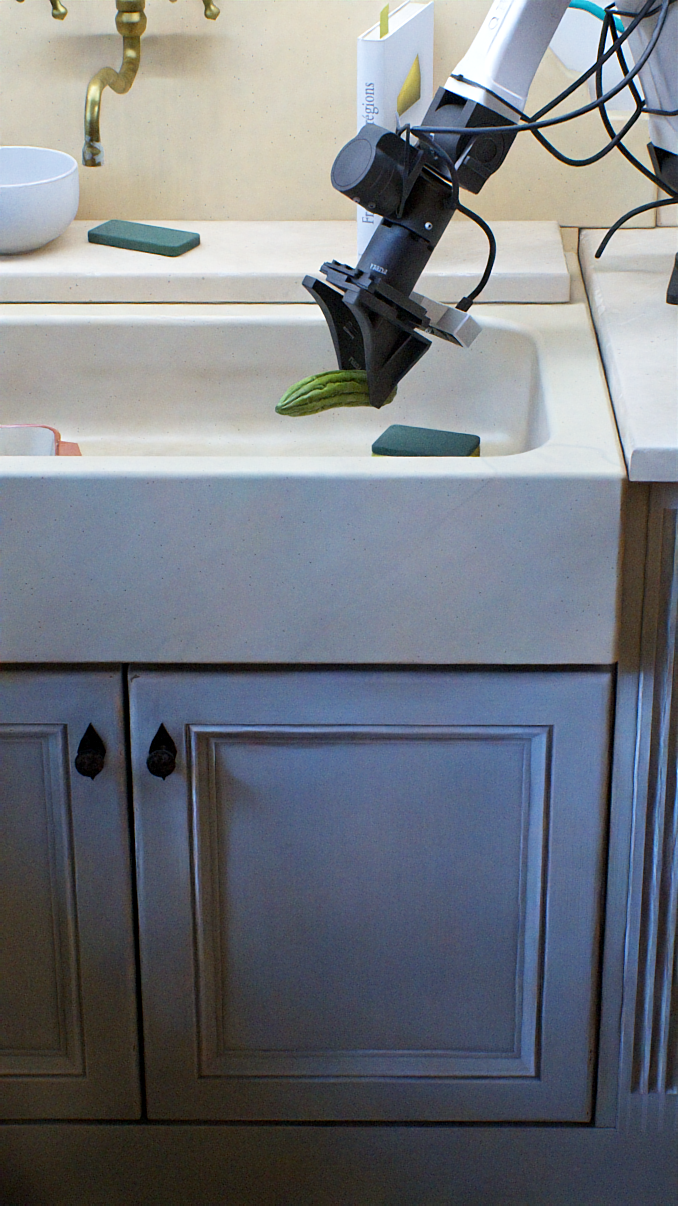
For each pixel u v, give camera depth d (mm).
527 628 2255
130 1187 2565
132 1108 2517
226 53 2661
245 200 2729
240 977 2467
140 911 2421
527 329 2527
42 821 2395
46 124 2696
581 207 2727
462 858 2406
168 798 2365
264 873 2416
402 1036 2494
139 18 2577
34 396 2589
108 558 2231
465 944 2447
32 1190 2568
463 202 2727
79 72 2672
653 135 2524
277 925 2441
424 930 2441
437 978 2464
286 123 2692
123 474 2199
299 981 2468
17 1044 2504
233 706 2323
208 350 2568
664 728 2328
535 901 2412
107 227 2672
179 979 2451
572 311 2569
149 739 2338
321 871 2414
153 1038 2480
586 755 2340
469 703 2318
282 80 2673
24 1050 2504
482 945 2447
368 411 2589
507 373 2559
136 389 2585
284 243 2661
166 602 2248
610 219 2733
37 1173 2559
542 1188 2558
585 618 2250
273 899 2428
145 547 2226
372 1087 2502
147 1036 2481
